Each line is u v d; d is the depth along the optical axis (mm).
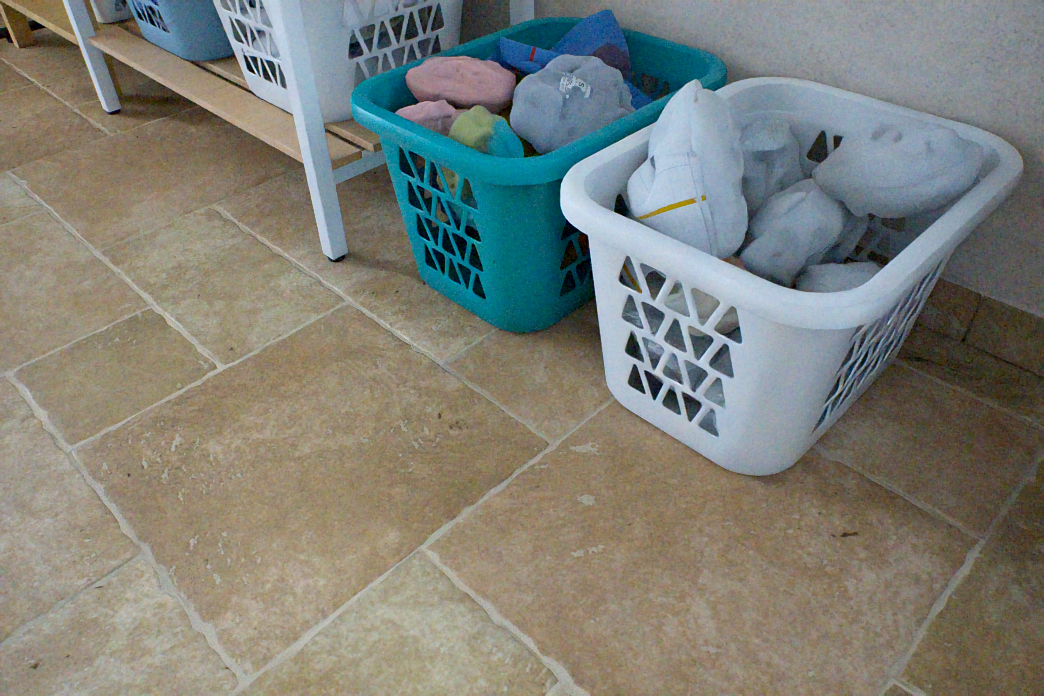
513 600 792
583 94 995
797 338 729
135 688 733
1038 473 897
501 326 1105
